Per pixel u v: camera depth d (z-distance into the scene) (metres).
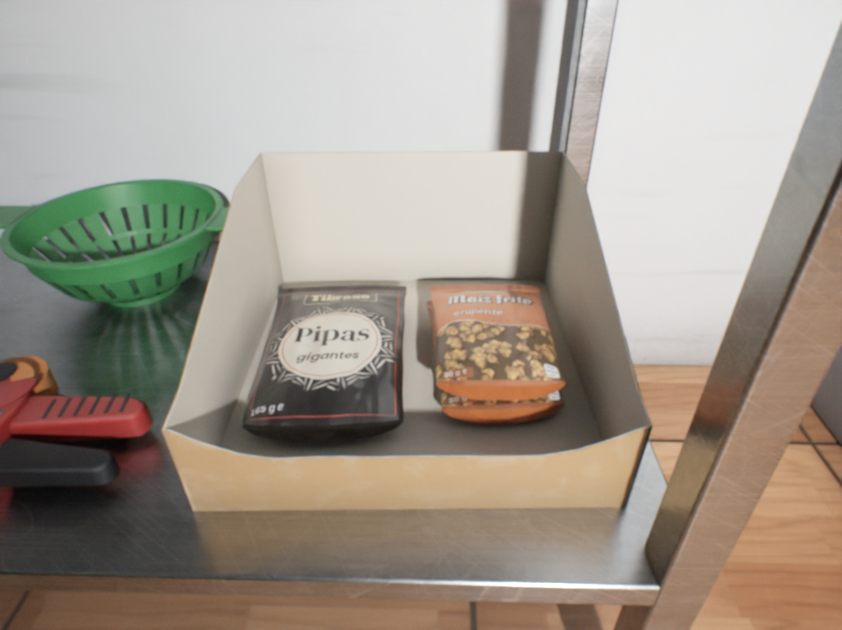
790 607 0.544
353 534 0.366
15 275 0.643
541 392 0.416
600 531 0.367
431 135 0.657
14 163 0.691
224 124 0.657
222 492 0.371
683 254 0.738
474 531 0.368
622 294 0.775
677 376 0.825
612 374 0.405
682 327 0.804
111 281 0.514
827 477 0.673
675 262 0.745
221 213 0.577
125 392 0.480
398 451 0.422
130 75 0.628
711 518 0.294
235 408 0.461
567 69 0.612
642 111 0.635
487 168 0.555
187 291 0.614
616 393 0.397
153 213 0.663
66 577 0.346
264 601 0.551
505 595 0.344
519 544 0.360
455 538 0.363
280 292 0.564
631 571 0.344
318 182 0.562
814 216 0.200
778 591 0.557
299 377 0.436
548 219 0.587
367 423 0.410
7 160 0.689
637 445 0.348
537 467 0.359
